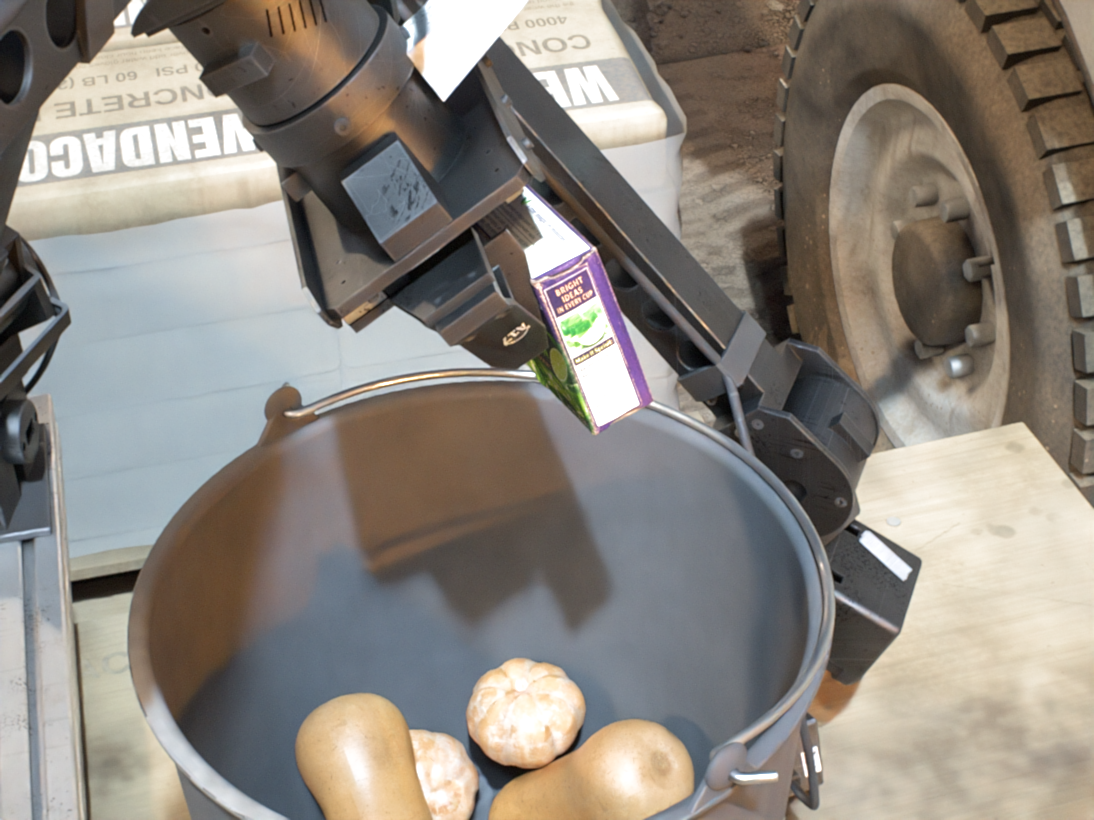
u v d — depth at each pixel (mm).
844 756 1064
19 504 1185
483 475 930
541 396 901
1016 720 1083
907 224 2150
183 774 758
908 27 1977
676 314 875
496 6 631
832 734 1078
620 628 965
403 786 916
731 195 3078
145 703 744
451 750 988
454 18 631
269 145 636
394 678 989
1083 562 1187
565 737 955
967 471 1261
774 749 718
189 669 844
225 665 884
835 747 1070
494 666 1001
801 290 2437
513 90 865
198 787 713
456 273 625
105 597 2327
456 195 633
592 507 930
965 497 1239
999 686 1104
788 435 896
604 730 919
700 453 870
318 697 961
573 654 989
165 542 820
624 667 978
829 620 760
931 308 2113
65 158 2029
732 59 3458
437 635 984
